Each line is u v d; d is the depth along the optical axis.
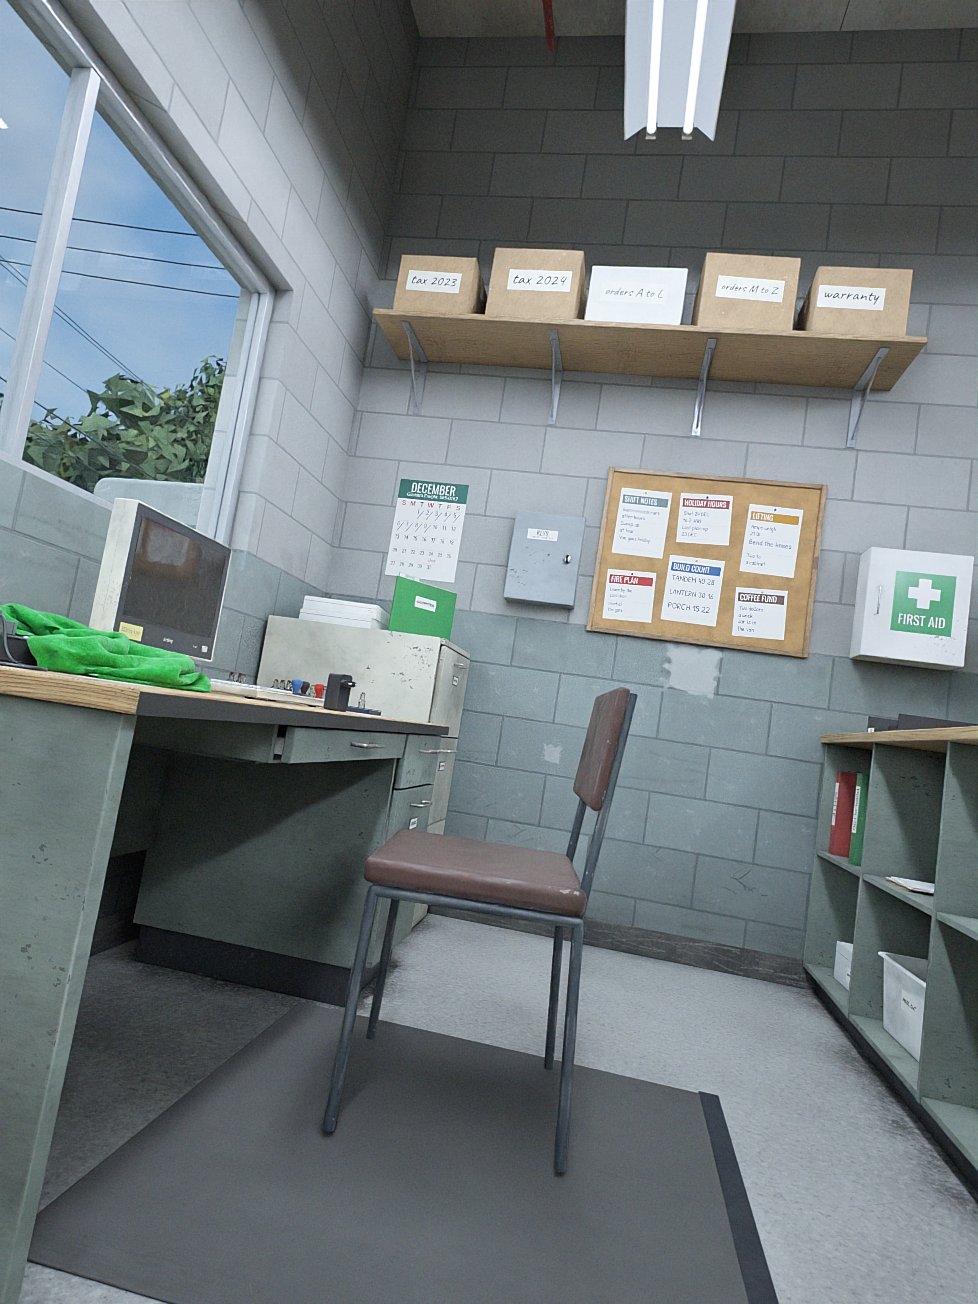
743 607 2.945
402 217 3.393
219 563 1.932
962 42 3.079
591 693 3.012
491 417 3.216
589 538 3.087
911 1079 1.802
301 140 2.564
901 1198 1.458
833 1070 2.037
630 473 3.079
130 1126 1.307
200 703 0.981
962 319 2.952
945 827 1.767
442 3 3.306
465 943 2.677
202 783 2.070
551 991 1.753
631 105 2.406
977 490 2.870
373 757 1.745
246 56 2.203
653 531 3.036
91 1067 1.480
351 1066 1.630
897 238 3.029
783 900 2.811
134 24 1.767
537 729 3.030
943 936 1.742
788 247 3.095
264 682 2.701
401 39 3.276
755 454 3.019
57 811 0.880
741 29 3.220
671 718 2.952
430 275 2.963
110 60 1.781
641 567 3.027
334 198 2.853
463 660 2.930
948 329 2.956
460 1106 1.532
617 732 1.420
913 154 3.058
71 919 0.861
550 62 3.363
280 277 2.574
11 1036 0.856
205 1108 1.388
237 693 1.501
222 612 2.459
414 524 3.212
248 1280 1.003
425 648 2.620
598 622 3.029
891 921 2.242
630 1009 2.262
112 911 2.110
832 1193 1.436
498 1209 1.226
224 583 1.968
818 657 2.891
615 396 3.139
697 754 2.920
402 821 2.066
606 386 3.150
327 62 2.671
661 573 3.011
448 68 3.442
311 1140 1.337
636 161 3.245
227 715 1.052
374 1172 1.273
